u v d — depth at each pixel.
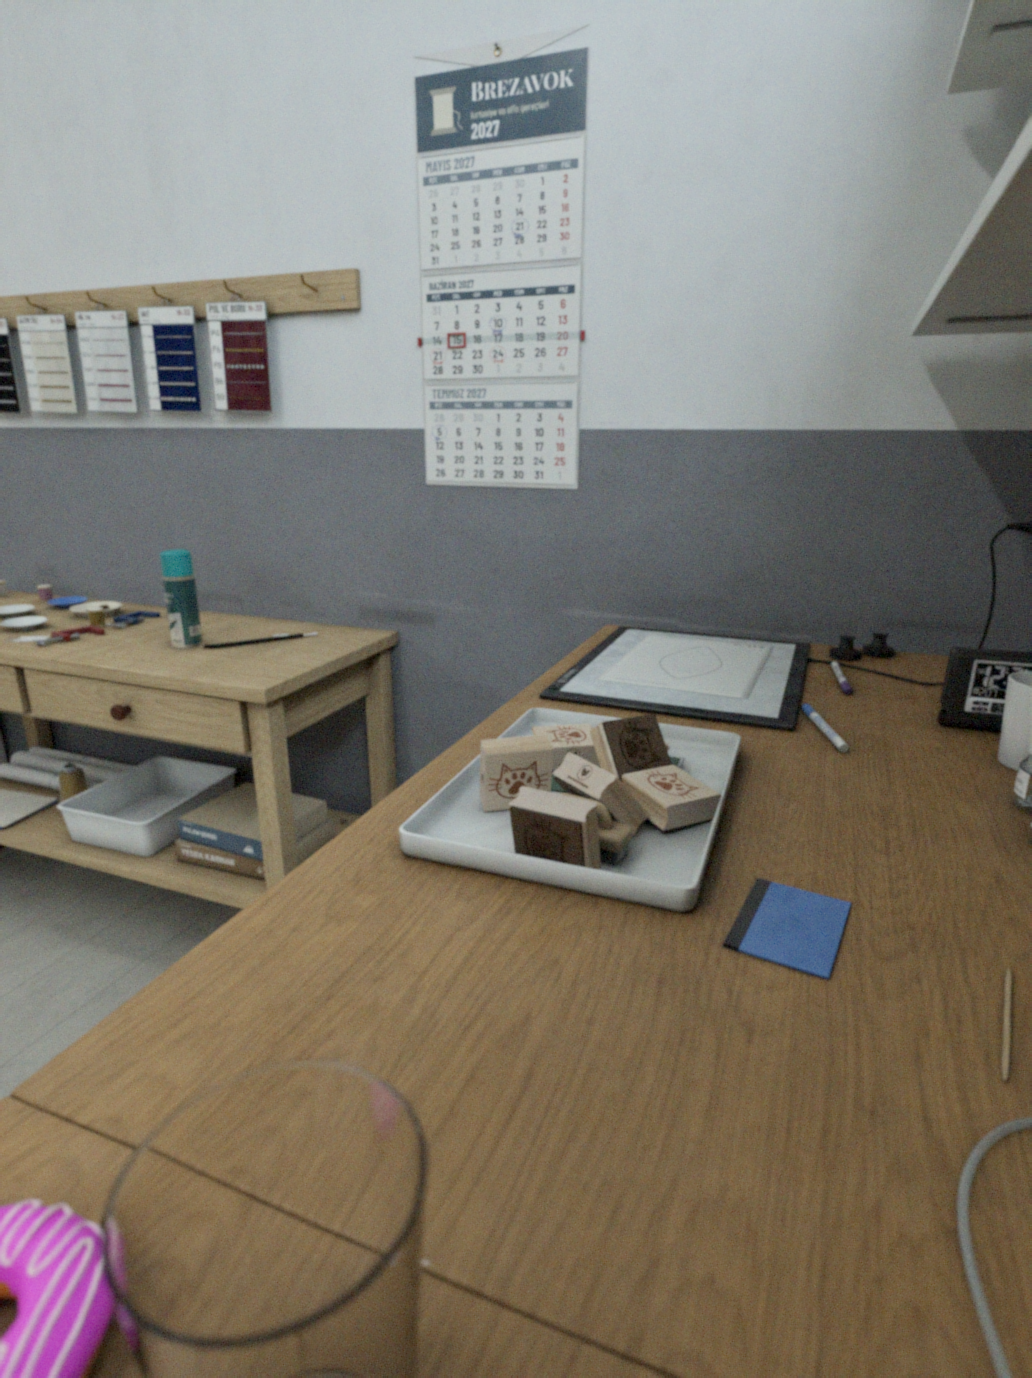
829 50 1.154
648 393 1.386
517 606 1.598
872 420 1.271
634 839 0.689
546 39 1.284
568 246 1.360
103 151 1.646
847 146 1.179
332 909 0.591
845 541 1.338
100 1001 1.728
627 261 1.337
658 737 0.778
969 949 0.549
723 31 1.195
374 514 1.658
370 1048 0.457
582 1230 0.353
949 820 0.733
